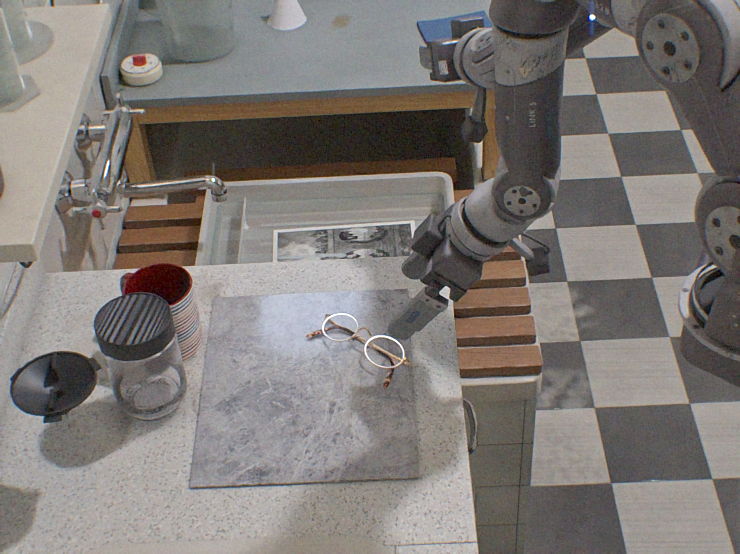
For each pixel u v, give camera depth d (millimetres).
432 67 1378
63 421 1305
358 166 2066
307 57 1994
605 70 3393
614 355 2520
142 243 1949
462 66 1328
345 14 2102
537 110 1058
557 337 2571
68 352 1182
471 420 1402
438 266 1188
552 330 2588
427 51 1421
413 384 1316
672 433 2347
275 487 1219
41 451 1273
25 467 1257
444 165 2056
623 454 2313
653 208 2898
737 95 836
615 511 2210
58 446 1278
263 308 1425
